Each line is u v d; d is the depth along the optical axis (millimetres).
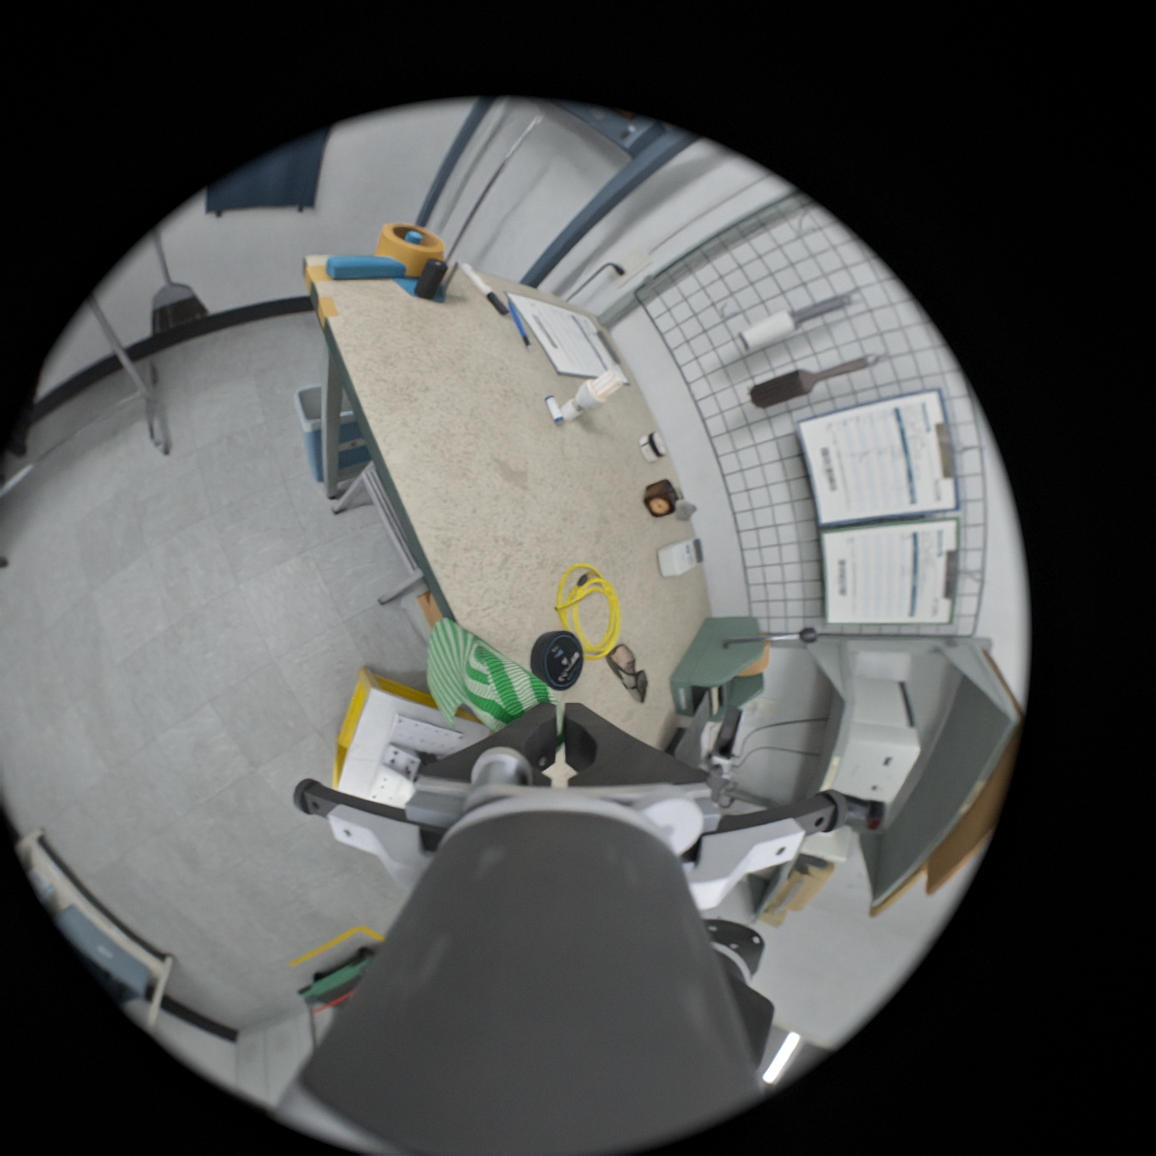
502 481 326
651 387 543
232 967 498
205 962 423
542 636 350
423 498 274
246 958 560
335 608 962
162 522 564
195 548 654
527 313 346
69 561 316
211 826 639
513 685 149
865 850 331
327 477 759
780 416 351
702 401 471
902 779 191
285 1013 545
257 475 759
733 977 95
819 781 406
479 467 308
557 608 357
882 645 314
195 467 611
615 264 340
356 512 987
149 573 551
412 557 842
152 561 555
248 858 703
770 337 228
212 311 399
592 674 415
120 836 375
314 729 913
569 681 353
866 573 303
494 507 320
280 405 761
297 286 550
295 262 429
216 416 618
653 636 519
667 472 592
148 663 557
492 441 317
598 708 426
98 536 395
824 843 444
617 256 338
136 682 523
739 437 454
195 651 670
